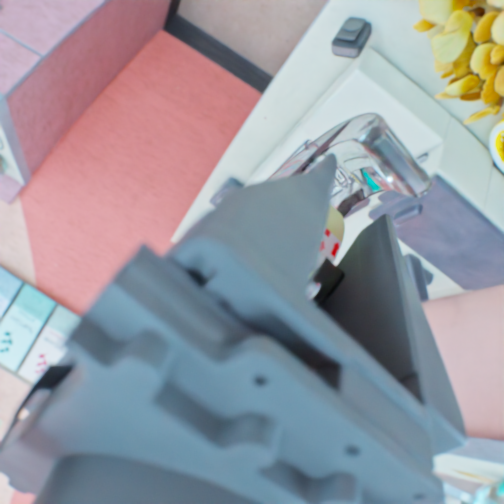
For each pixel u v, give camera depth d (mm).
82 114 1191
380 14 357
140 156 1235
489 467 473
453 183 389
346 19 376
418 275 523
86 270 1100
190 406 56
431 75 389
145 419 54
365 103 402
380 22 364
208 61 1411
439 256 483
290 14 1214
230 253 57
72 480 60
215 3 1290
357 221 564
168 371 56
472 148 414
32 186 1088
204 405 58
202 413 57
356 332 107
